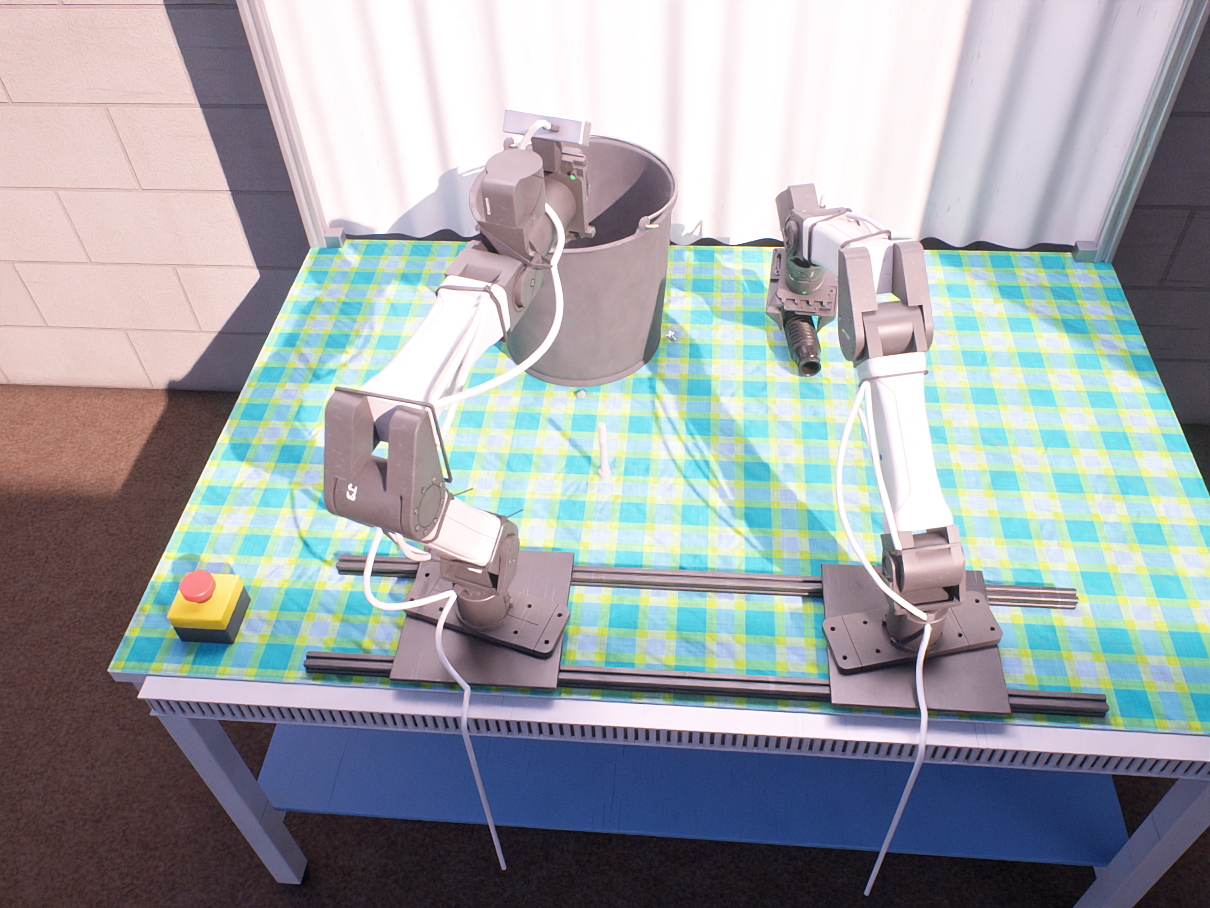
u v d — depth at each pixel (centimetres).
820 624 123.9
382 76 161.7
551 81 161.2
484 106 166.2
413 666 119.0
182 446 252.8
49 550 231.4
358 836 182.9
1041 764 114.3
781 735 114.4
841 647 117.4
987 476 139.2
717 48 155.0
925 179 166.7
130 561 228.3
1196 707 114.5
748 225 176.3
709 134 165.5
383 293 172.6
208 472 145.4
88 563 228.4
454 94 163.8
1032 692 114.3
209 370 260.1
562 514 137.5
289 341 164.8
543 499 139.5
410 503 87.4
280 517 139.1
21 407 264.9
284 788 164.3
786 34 152.8
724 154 166.9
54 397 267.1
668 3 150.5
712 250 177.4
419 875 177.7
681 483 140.5
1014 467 140.2
